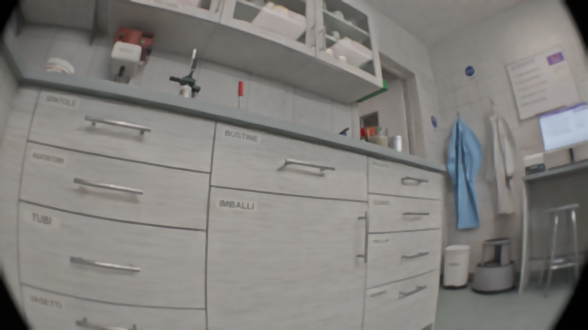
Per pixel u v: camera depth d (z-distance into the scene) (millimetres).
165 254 580
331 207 864
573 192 1348
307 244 793
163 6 1006
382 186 1013
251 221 716
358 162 965
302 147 847
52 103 477
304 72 1571
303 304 745
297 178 817
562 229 1385
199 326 578
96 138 538
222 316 616
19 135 416
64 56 997
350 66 1553
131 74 1005
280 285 721
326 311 781
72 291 428
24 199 403
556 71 1554
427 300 1079
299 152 838
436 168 1208
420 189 1156
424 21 2587
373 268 918
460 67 2587
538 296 1147
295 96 1728
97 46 1110
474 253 2163
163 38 1221
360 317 849
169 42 1259
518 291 1418
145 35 1070
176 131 653
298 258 768
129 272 522
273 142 797
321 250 815
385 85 1761
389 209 1014
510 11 1968
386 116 2824
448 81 2719
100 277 480
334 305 801
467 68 2500
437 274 1149
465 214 2244
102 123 522
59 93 491
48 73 450
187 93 970
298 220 792
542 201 1625
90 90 520
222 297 629
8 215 368
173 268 583
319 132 849
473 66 2432
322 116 1815
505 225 1942
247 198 723
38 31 898
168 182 620
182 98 641
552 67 1591
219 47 1333
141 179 585
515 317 988
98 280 475
